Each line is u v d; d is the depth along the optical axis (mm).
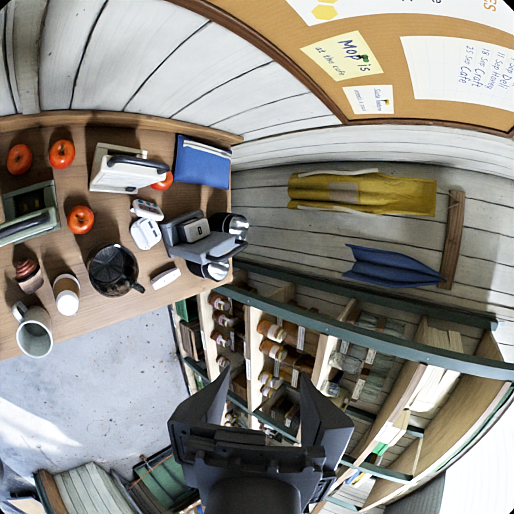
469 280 596
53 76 122
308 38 150
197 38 157
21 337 218
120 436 1201
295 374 1072
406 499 714
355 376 1041
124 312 468
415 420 788
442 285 676
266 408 1243
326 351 700
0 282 210
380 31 107
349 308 859
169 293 571
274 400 1313
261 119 460
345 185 853
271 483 72
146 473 1130
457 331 646
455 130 274
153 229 485
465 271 606
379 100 268
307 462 78
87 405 1003
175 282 582
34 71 83
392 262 778
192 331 1386
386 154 649
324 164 945
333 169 922
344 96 285
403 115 298
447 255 645
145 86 250
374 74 197
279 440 1354
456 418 462
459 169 544
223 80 272
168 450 1559
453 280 649
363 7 79
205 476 78
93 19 67
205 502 79
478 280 565
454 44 68
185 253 470
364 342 592
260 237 1304
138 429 1356
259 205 1258
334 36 138
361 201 825
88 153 330
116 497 705
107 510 497
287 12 109
